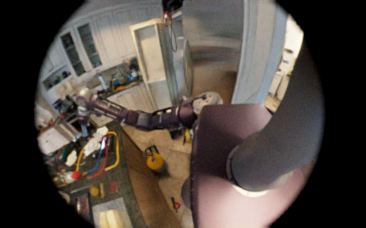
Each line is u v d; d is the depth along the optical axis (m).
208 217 0.065
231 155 0.116
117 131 0.756
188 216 0.775
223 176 0.099
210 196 0.083
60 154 0.521
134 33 1.026
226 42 0.527
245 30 0.371
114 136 0.741
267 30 0.441
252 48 0.475
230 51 0.541
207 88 0.961
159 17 1.347
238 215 0.059
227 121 0.166
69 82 1.278
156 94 1.854
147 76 1.561
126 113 0.399
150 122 0.420
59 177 0.370
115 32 1.157
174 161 1.401
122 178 0.474
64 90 1.267
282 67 1.923
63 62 0.888
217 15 0.449
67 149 0.612
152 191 0.792
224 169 0.105
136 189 0.541
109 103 0.358
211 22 0.522
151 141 1.725
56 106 1.024
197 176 0.104
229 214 0.062
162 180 1.180
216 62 0.701
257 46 0.481
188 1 0.612
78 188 0.361
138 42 1.174
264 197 0.064
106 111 0.337
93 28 0.903
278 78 1.841
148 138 1.781
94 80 1.628
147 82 1.558
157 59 1.402
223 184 0.091
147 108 2.060
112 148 0.643
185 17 0.689
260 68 0.682
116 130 0.799
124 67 1.876
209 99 0.281
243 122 0.158
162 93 1.843
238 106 0.192
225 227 0.052
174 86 1.824
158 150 1.573
